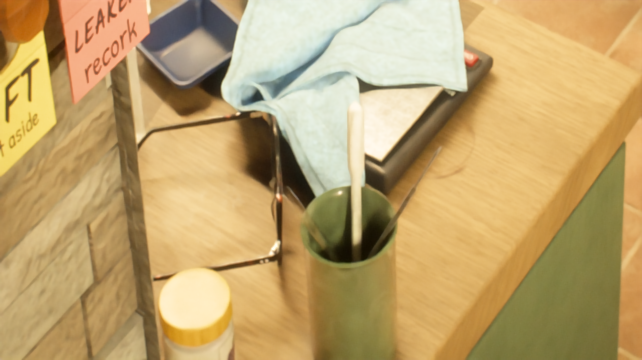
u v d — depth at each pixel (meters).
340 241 1.394
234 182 1.537
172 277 1.367
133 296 0.964
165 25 1.660
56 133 0.871
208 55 1.650
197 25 1.676
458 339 1.423
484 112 1.583
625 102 1.589
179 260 1.478
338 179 1.502
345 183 1.499
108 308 0.948
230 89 1.561
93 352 0.947
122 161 0.924
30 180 0.870
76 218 0.907
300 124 1.529
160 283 1.461
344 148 1.512
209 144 1.571
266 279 1.459
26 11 0.734
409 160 1.526
